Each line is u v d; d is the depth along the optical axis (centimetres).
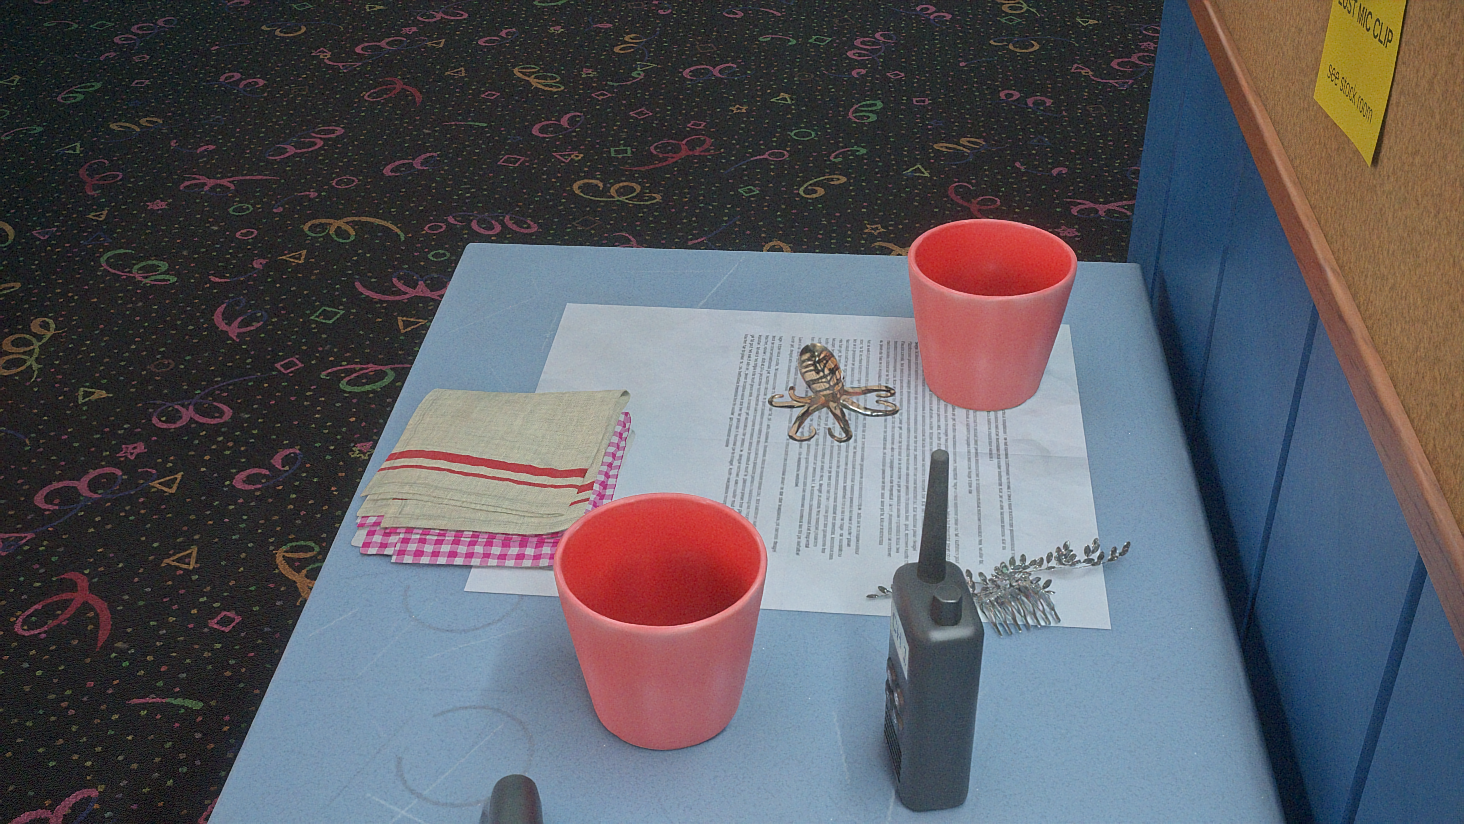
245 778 82.5
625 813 80.3
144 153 355.3
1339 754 76.9
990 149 352.2
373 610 93.0
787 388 111.4
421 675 88.5
